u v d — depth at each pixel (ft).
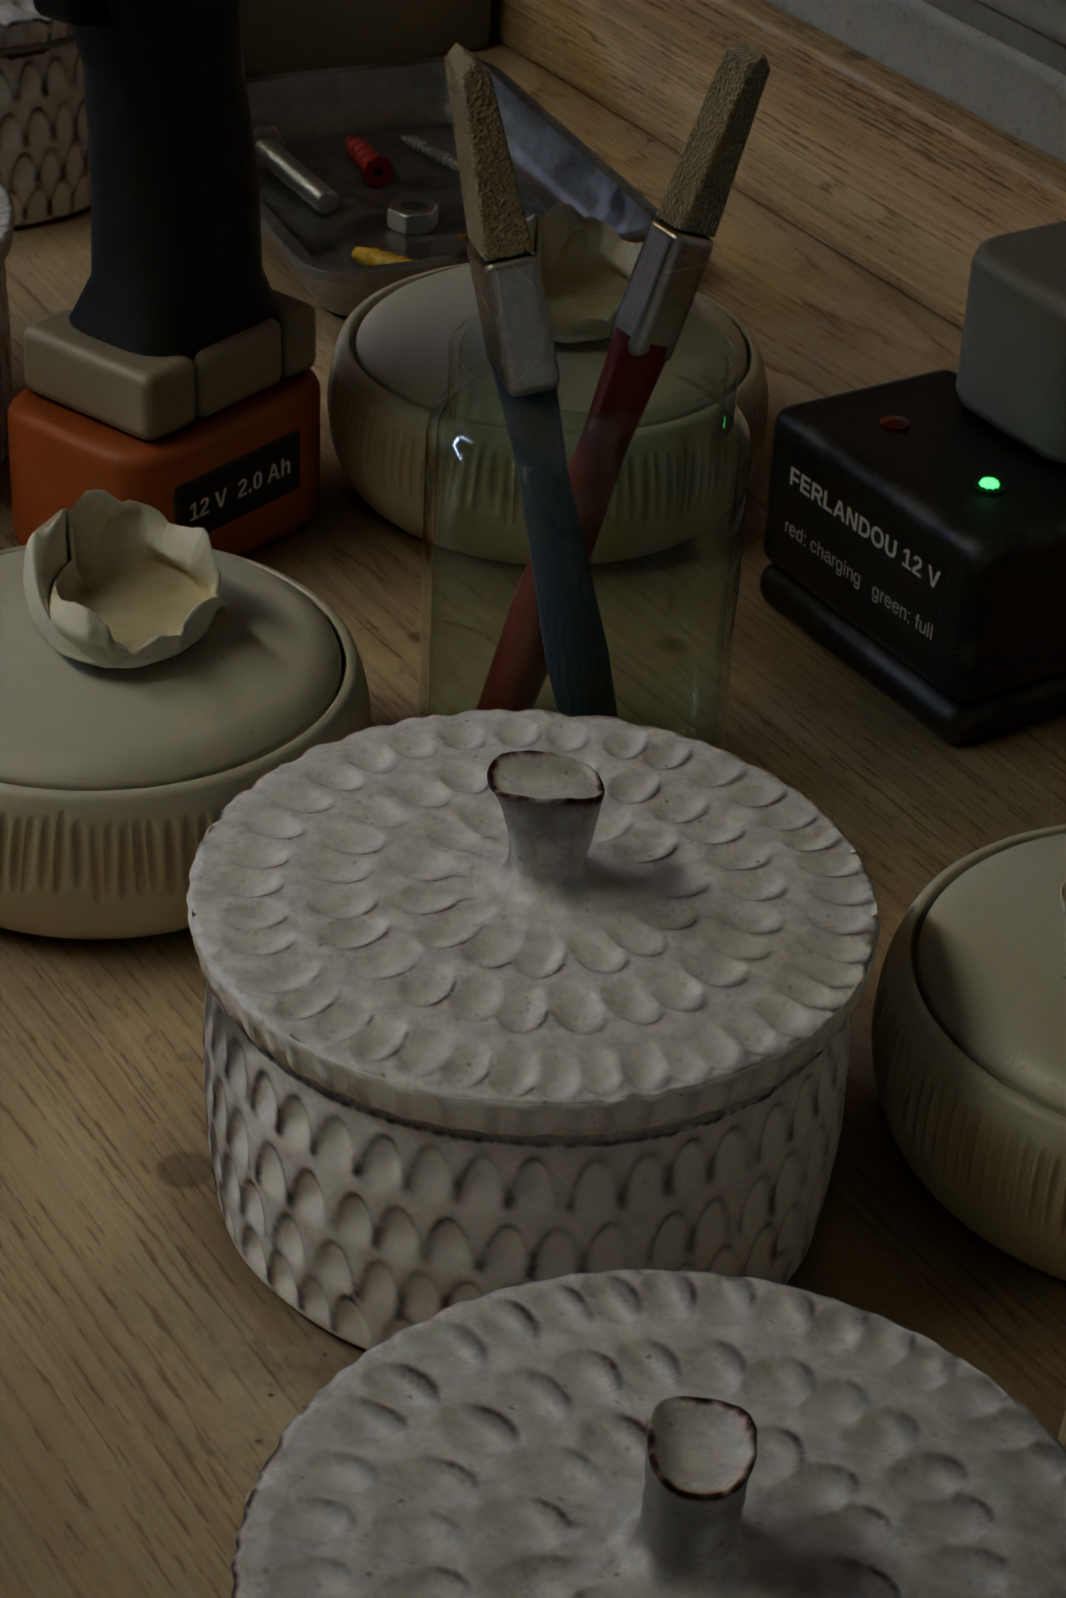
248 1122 2.192
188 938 2.634
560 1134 2.064
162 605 2.672
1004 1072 2.264
